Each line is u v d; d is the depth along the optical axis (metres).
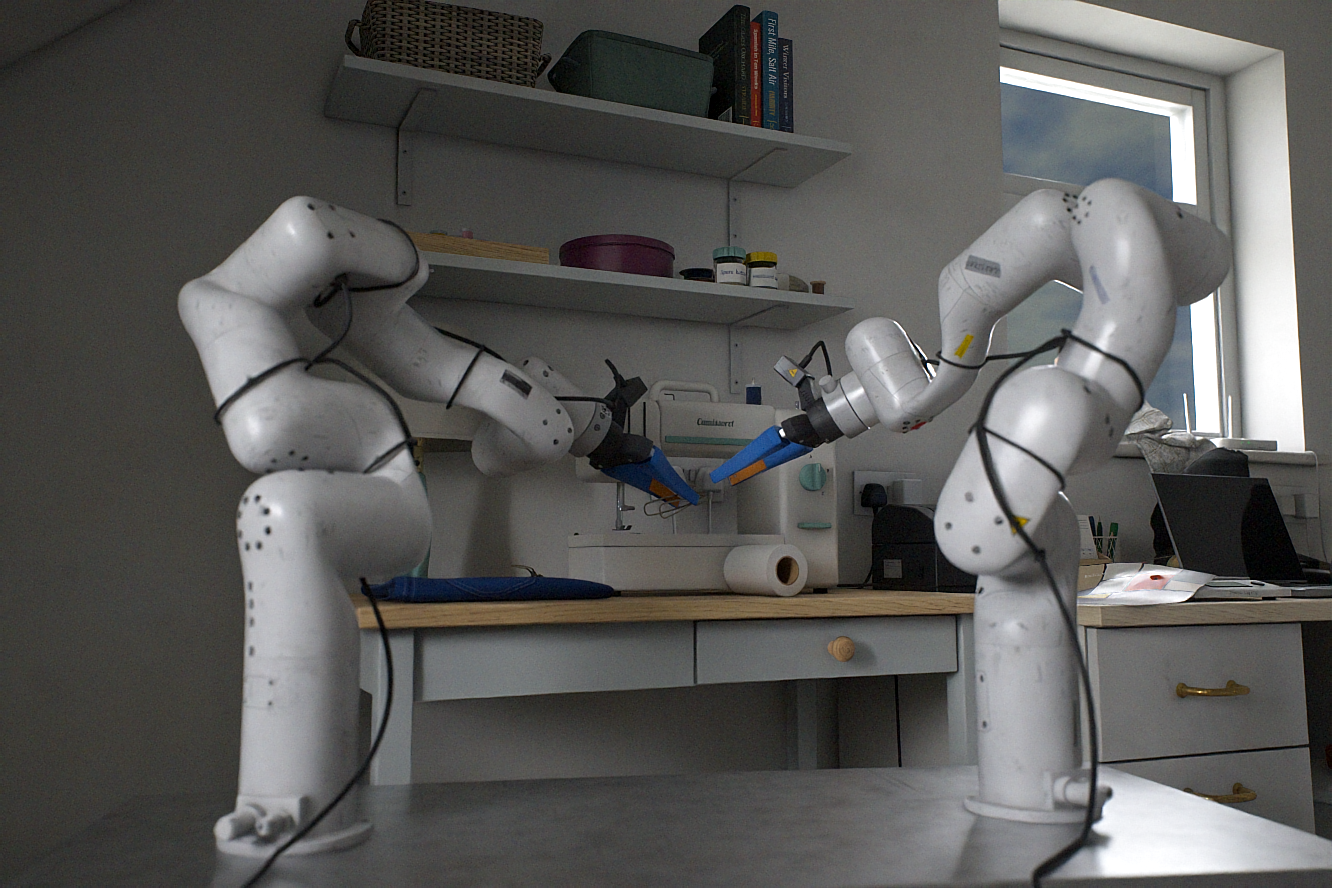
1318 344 2.813
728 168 2.113
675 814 1.064
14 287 1.665
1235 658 1.657
